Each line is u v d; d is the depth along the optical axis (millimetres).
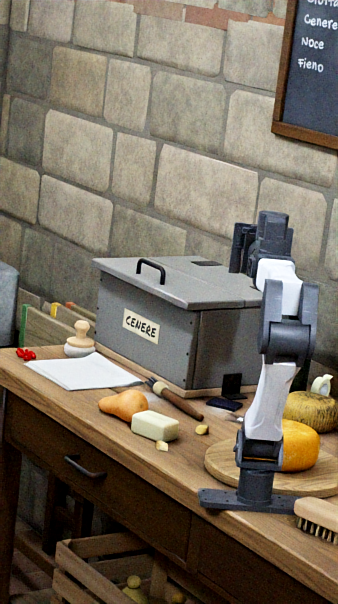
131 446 2886
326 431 3101
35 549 4079
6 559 3513
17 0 4578
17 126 4610
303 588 2513
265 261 2628
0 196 4720
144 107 4009
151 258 3561
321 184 3404
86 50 4256
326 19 3354
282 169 3521
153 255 3998
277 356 2483
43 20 4451
